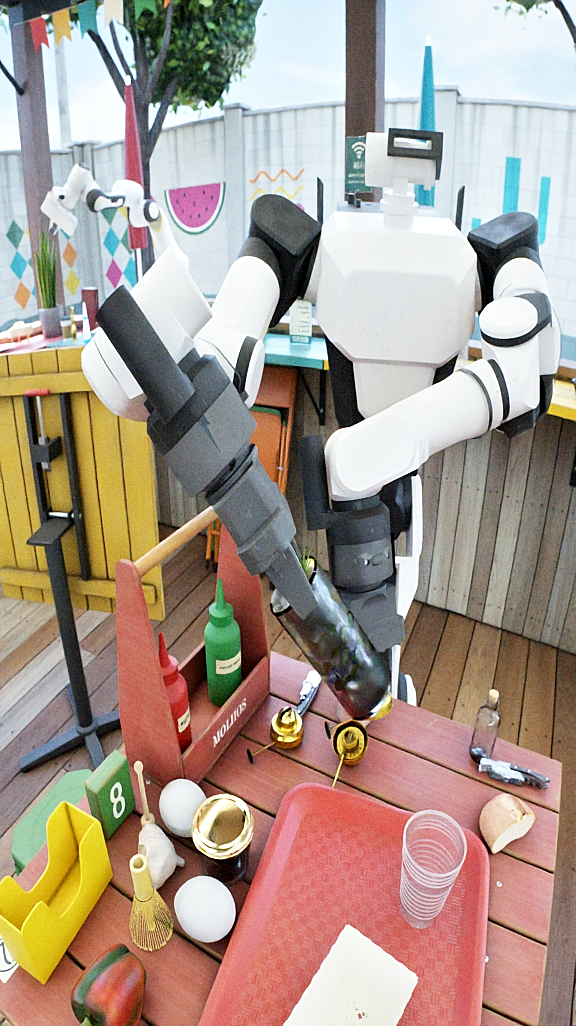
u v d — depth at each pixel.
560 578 2.169
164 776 0.797
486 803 0.765
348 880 0.689
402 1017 0.555
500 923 0.629
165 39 4.976
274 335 2.395
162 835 0.695
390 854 0.713
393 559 0.697
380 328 0.791
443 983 0.578
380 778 0.815
